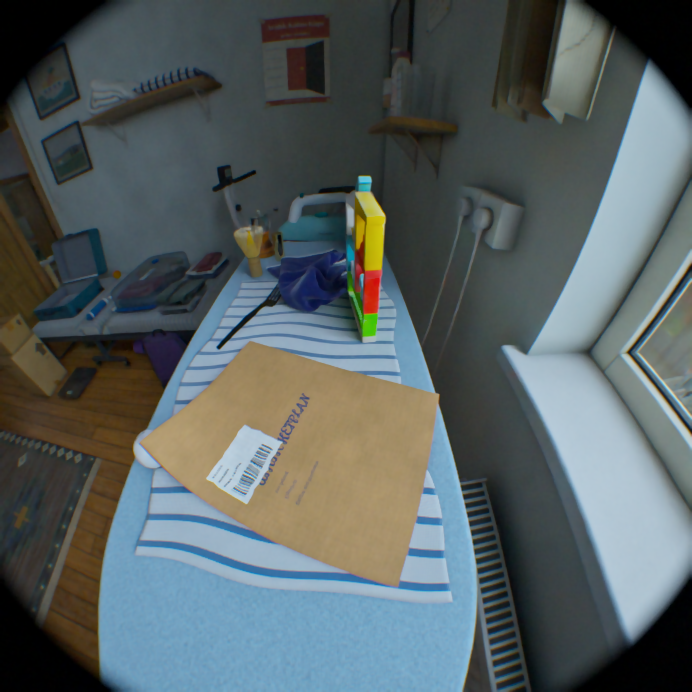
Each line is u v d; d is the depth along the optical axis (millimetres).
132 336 1272
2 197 1118
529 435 330
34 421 1033
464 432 563
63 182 1156
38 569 474
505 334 410
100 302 1330
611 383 294
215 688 82
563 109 133
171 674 83
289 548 174
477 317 512
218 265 1592
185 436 231
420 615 133
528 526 288
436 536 182
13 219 1291
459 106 433
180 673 85
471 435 526
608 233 202
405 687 90
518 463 348
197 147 1246
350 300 443
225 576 152
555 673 131
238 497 204
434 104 560
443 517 196
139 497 193
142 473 213
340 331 391
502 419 411
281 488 216
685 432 163
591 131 160
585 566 144
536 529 269
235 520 187
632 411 247
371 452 245
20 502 649
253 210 1603
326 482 222
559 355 349
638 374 245
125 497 190
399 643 117
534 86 153
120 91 753
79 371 1383
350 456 242
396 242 1261
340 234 693
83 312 1347
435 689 86
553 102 133
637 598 93
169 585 137
